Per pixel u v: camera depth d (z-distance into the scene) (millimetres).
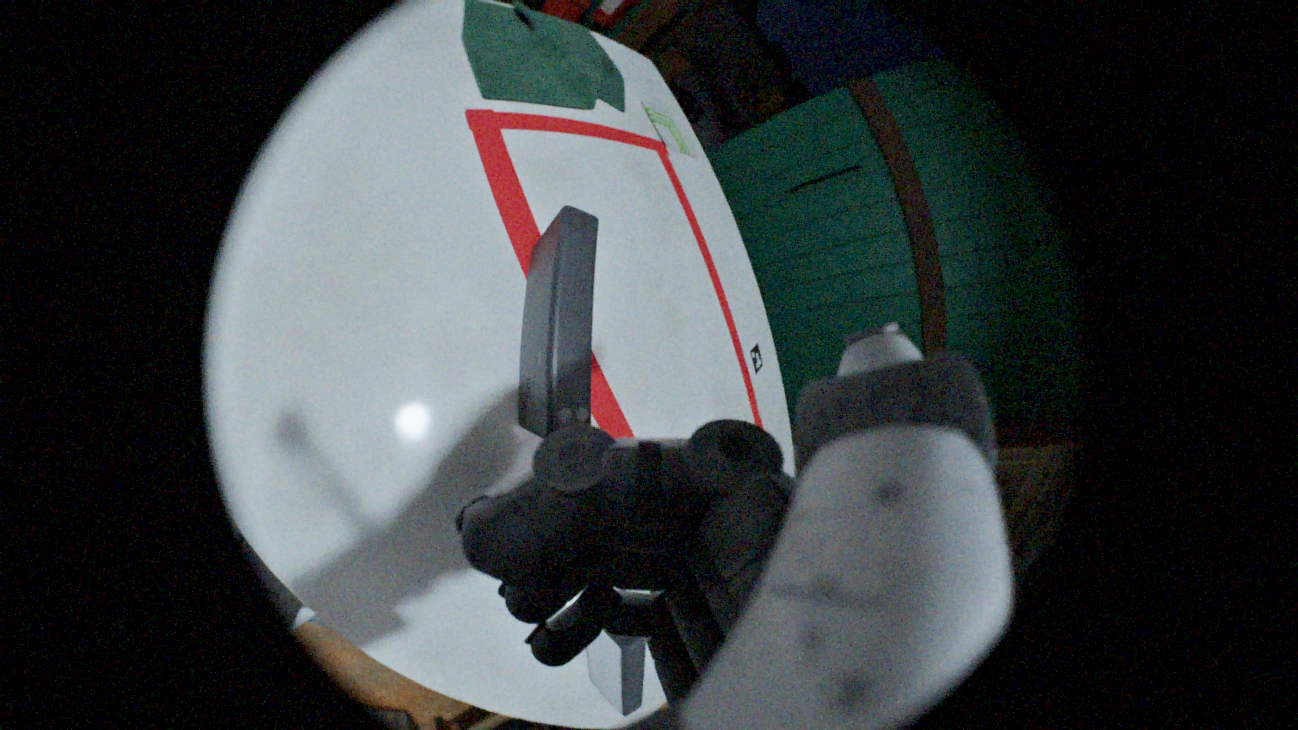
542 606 53
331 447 80
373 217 98
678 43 1768
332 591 50
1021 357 434
